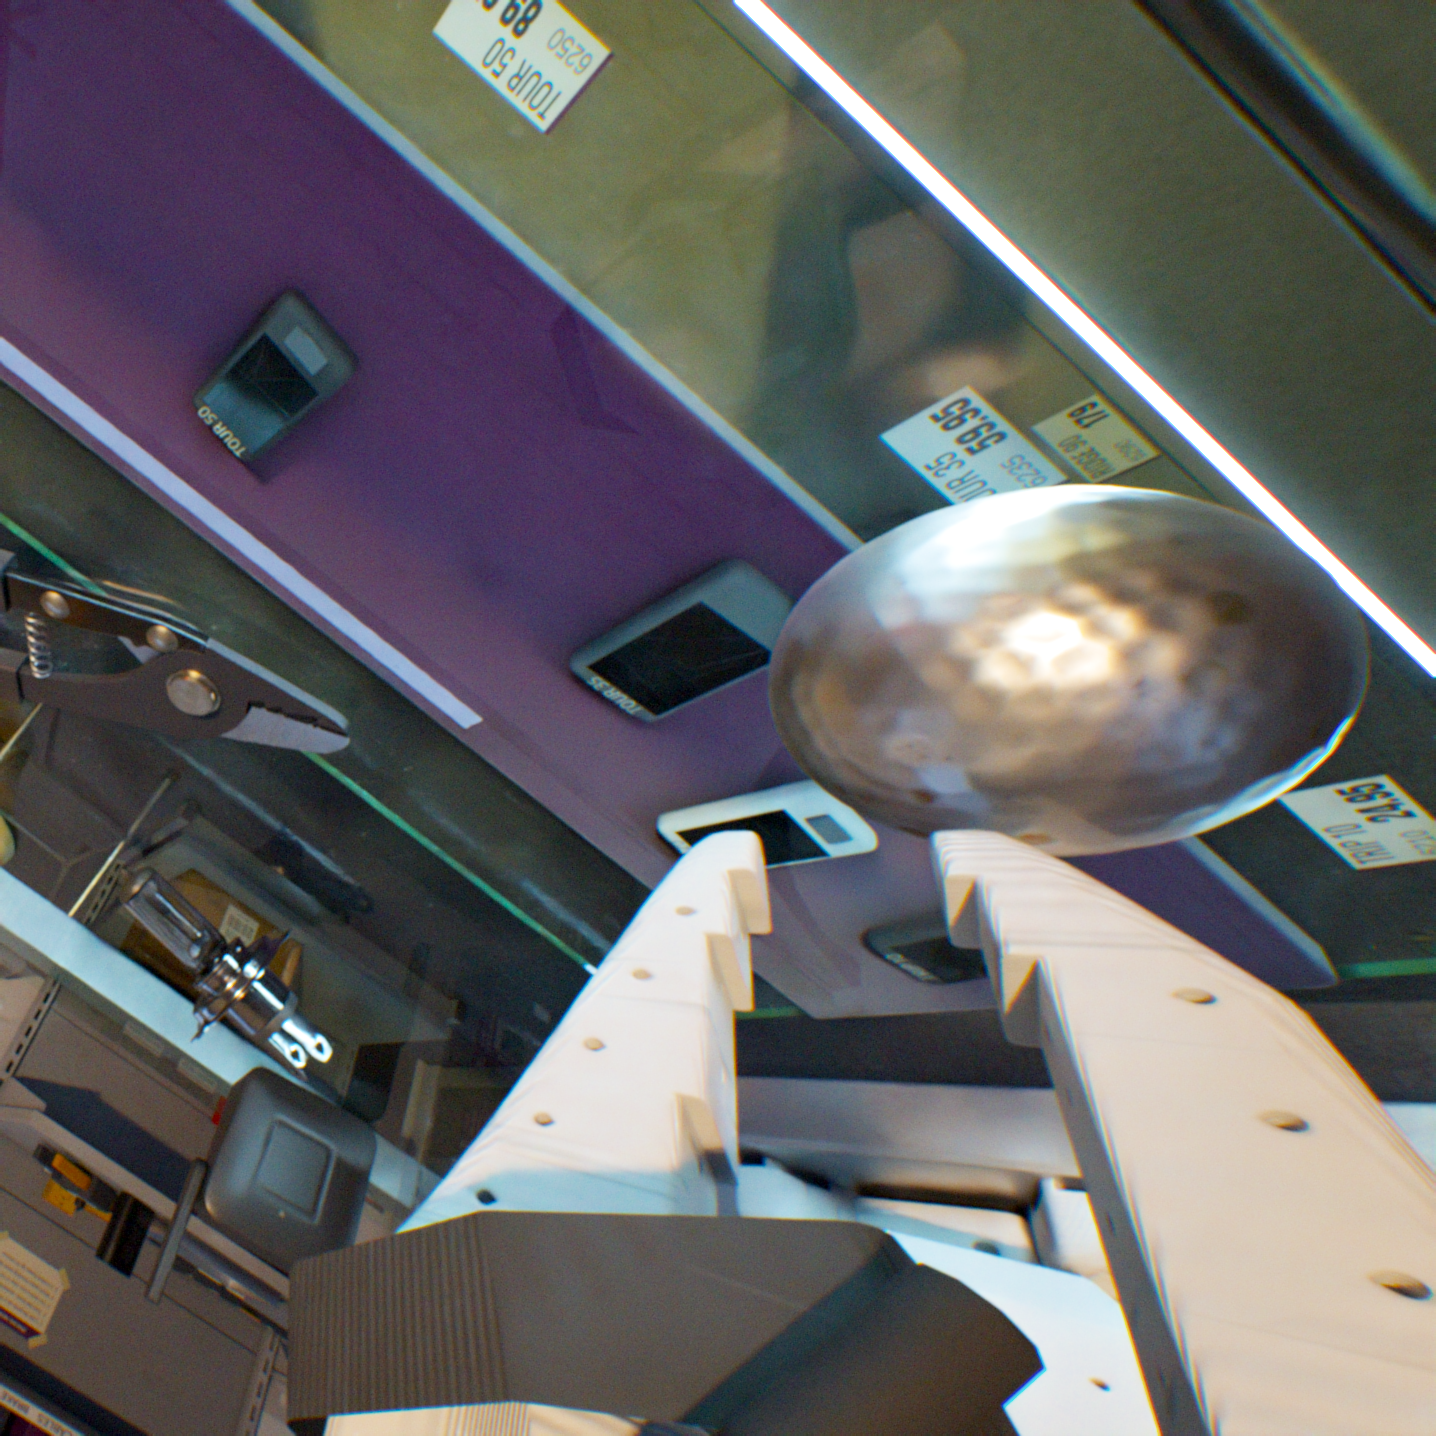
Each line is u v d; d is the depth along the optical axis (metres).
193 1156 2.044
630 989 0.079
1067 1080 0.060
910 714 0.081
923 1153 0.162
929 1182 0.166
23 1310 1.743
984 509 0.082
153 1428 1.753
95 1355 1.765
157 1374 1.801
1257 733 0.068
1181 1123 0.052
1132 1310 0.054
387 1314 0.059
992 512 0.081
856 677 0.085
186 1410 1.795
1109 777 0.072
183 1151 2.038
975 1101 0.160
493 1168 0.072
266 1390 1.909
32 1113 1.515
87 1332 1.777
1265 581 0.068
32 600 0.183
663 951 0.080
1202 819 0.073
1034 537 0.076
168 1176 1.996
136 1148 1.992
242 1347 1.900
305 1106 0.357
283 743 0.183
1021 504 0.080
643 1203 0.063
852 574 0.089
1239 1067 0.052
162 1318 1.854
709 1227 0.050
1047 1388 0.123
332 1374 0.060
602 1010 0.079
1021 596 0.075
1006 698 0.075
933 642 0.079
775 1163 0.187
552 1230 0.054
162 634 0.169
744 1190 0.188
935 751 0.080
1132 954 0.060
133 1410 1.751
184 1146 2.045
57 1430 1.510
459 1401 0.051
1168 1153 0.051
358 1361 0.059
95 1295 1.815
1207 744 0.069
